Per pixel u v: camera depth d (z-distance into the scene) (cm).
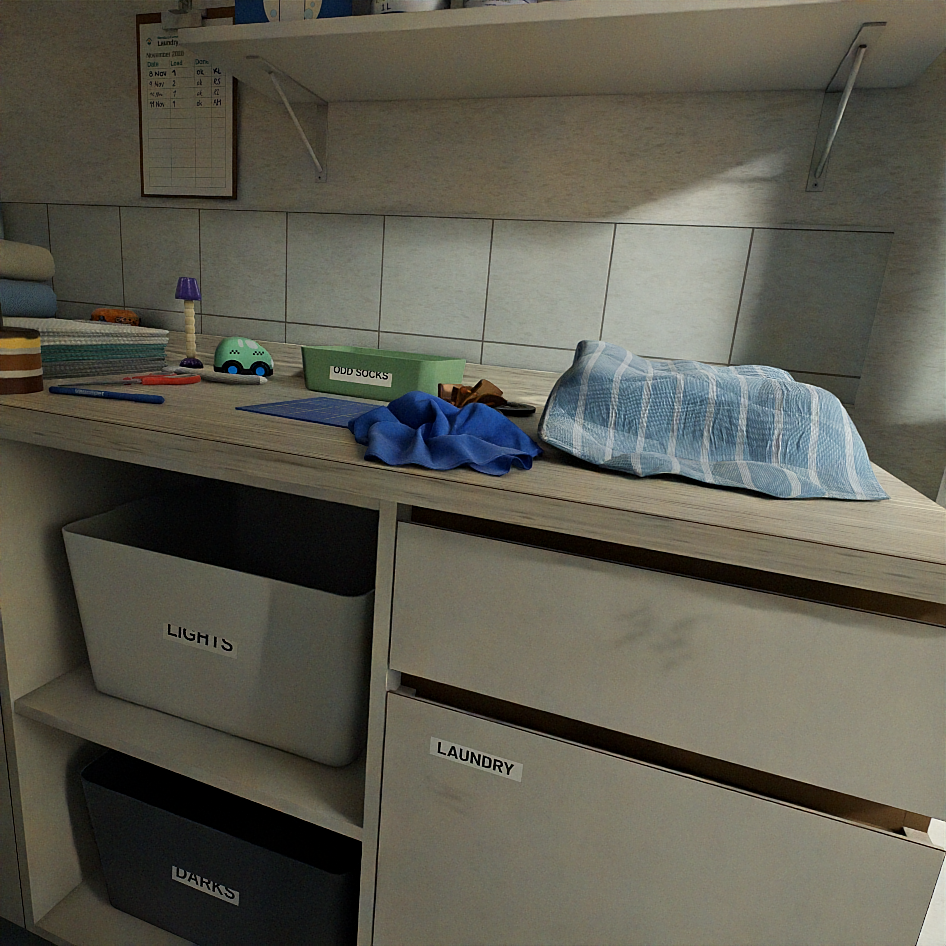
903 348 86.7
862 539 44.8
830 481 58.4
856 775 47.9
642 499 50.5
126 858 87.9
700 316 94.0
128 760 95.6
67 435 65.2
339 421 72.5
